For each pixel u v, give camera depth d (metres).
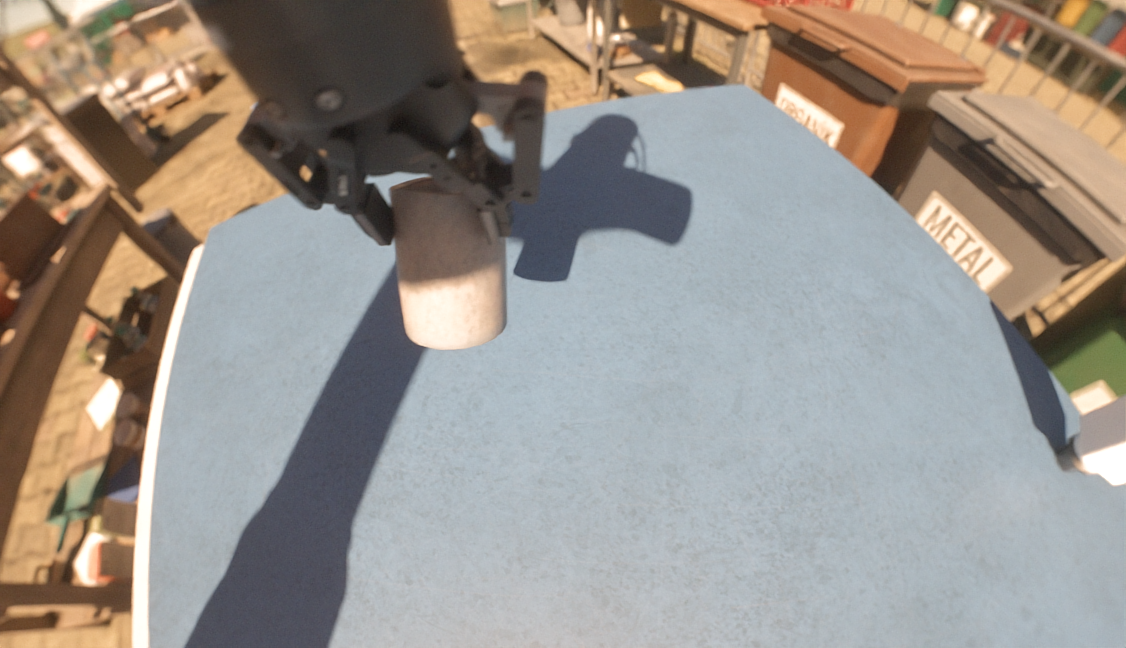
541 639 0.281
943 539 0.301
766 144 0.693
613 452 0.378
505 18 3.029
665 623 0.287
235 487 0.342
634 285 0.493
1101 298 0.512
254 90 0.082
